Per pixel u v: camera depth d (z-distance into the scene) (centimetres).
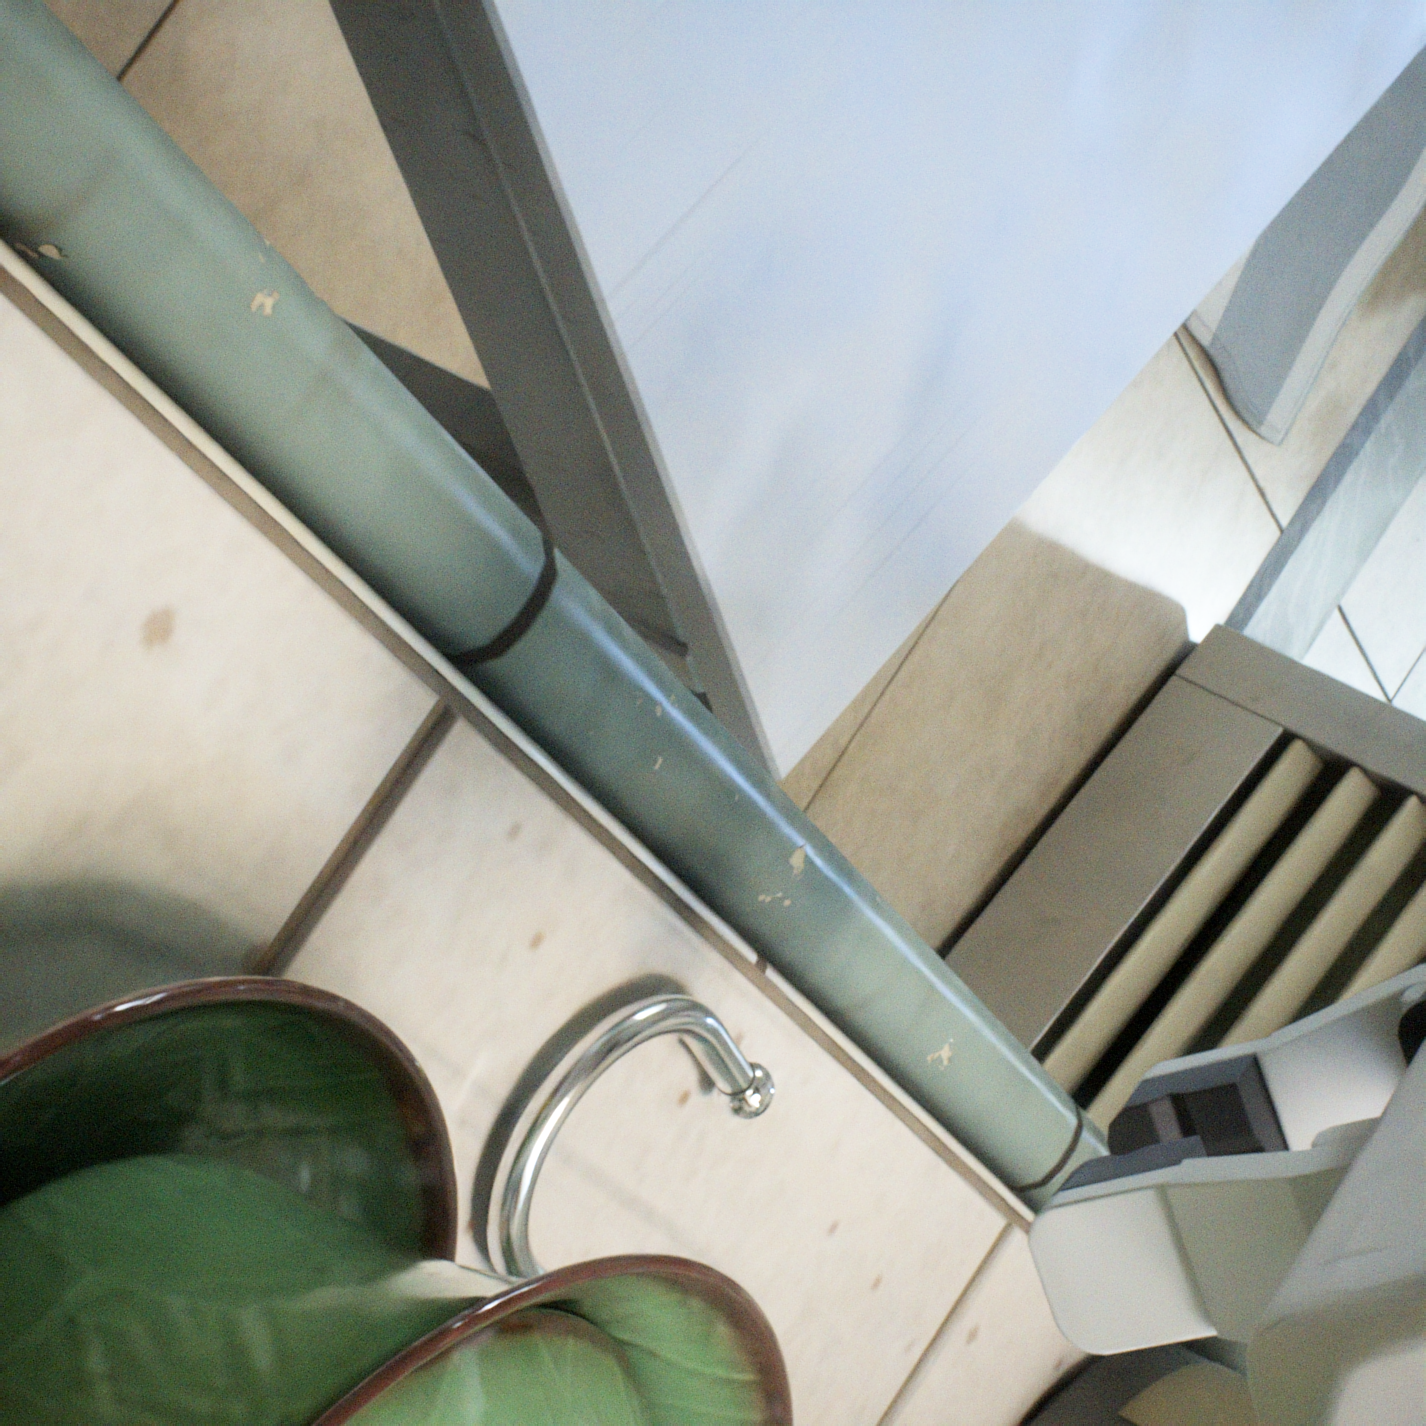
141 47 145.8
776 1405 34.7
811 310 76.1
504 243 71.6
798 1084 47.6
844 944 46.7
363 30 68.6
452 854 39.2
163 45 146.6
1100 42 80.5
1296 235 228.7
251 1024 34.8
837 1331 51.7
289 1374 30.0
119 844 34.8
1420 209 239.5
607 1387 33.1
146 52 146.0
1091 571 228.1
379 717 37.2
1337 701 236.1
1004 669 224.7
